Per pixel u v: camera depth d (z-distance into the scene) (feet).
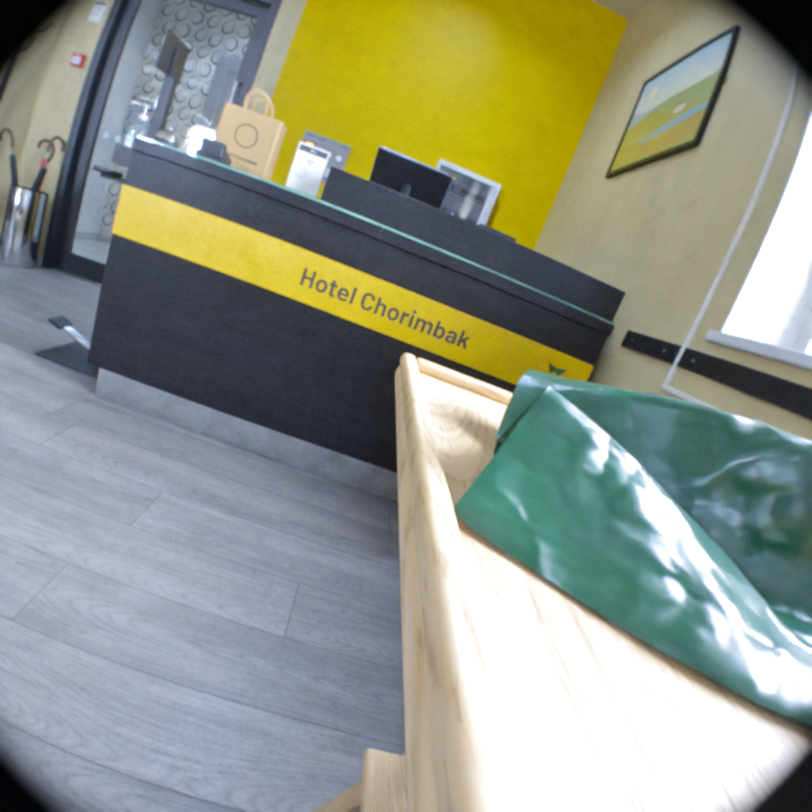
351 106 8.839
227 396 5.277
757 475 0.648
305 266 4.841
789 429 2.712
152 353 5.106
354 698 2.995
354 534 4.831
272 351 5.126
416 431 0.652
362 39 8.439
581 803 0.234
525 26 8.380
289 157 9.116
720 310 3.697
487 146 9.114
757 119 3.779
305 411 5.349
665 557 0.461
